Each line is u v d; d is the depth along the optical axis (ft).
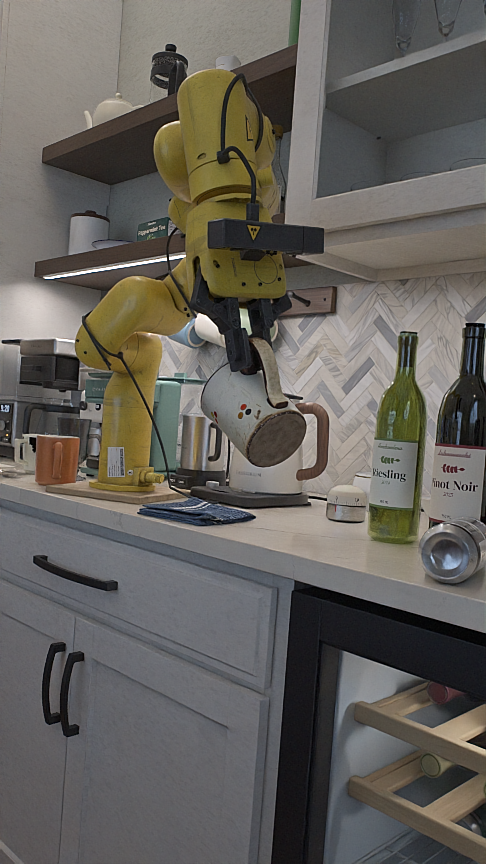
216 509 3.903
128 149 6.620
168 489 4.699
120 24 7.691
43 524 4.522
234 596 3.287
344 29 4.813
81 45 7.388
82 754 4.100
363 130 5.031
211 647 3.383
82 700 4.119
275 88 5.186
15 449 5.377
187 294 4.192
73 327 7.551
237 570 3.378
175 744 3.584
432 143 4.977
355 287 5.395
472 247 4.436
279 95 5.293
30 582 4.610
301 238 2.399
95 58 7.510
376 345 5.245
